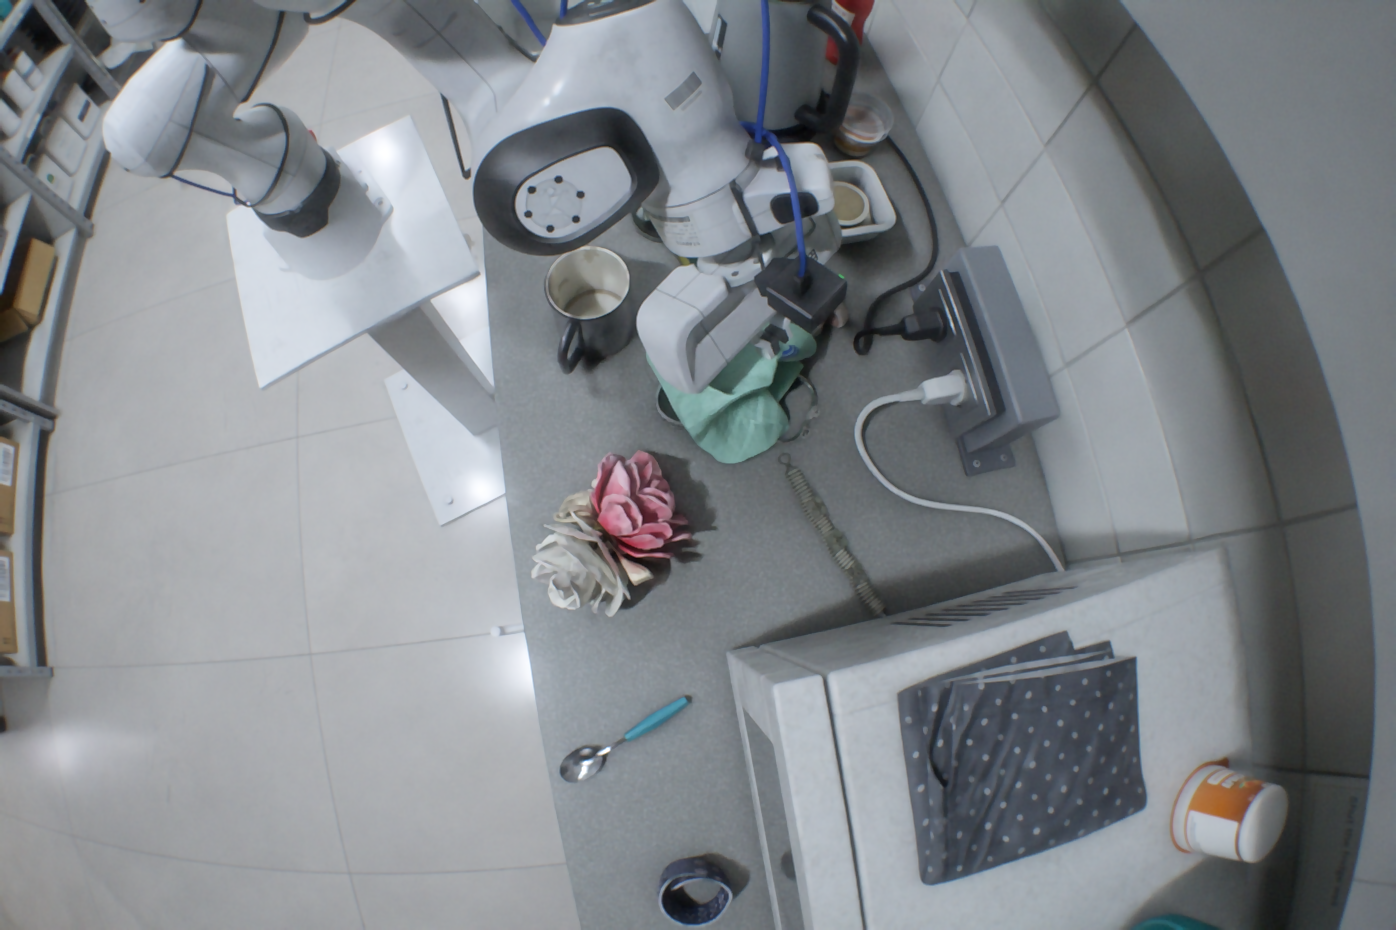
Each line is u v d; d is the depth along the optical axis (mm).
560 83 308
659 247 686
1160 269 408
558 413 636
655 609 588
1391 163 56
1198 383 391
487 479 1522
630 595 591
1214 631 319
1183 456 419
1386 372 73
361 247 750
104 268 1720
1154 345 435
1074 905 277
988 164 616
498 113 345
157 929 1164
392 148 812
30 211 1467
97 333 1651
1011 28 497
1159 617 323
